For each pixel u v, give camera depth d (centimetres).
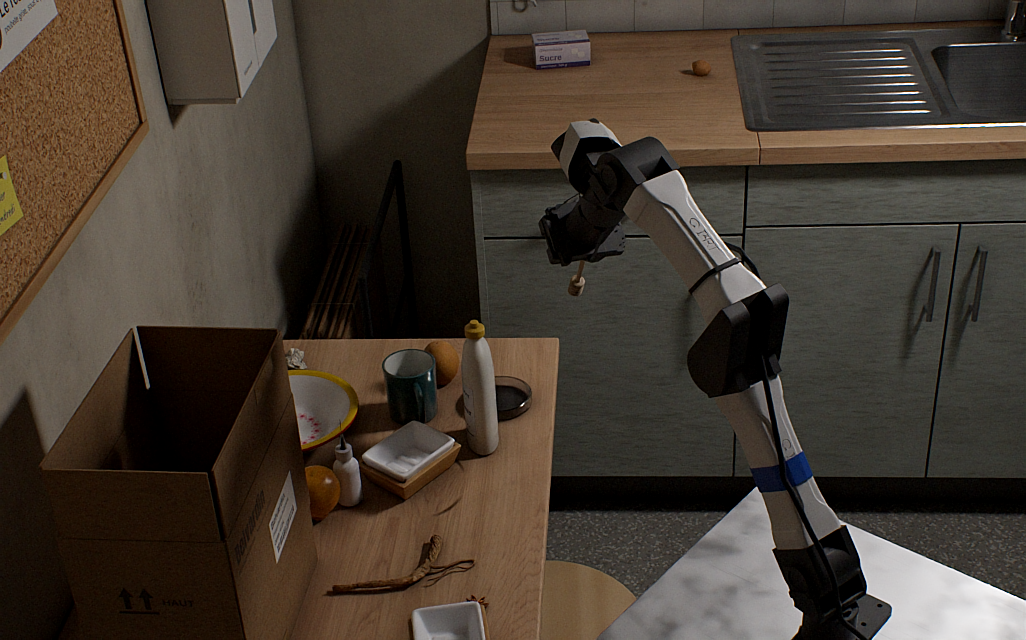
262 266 284.6
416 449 207.8
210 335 174.1
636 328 283.5
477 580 187.1
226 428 181.7
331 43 317.1
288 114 308.1
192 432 182.6
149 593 158.8
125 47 205.0
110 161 199.3
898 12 306.1
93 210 191.2
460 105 323.5
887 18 306.9
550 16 310.2
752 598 176.6
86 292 192.9
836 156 258.8
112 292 202.4
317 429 216.6
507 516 197.9
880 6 305.5
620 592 226.5
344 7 312.5
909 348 282.7
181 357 176.3
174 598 158.8
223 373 177.0
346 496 199.9
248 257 274.2
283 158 303.1
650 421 295.7
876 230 268.9
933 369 285.1
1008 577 291.3
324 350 236.7
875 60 291.7
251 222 276.7
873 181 263.5
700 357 160.9
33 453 175.8
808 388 289.1
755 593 177.3
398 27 314.3
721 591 177.8
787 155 259.2
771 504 163.7
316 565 191.0
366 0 311.4
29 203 172.7
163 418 181.8
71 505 152.8
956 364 284.2
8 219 166.1
